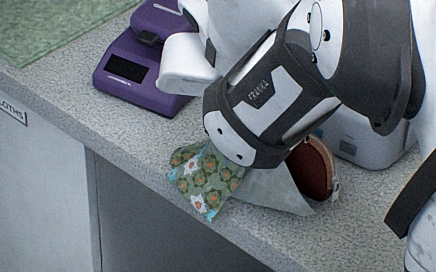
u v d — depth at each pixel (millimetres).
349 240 1481
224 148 1165
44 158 1818
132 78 1646
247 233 1496
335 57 776
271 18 1168
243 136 1125
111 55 1668
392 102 766
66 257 1929
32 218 1942
